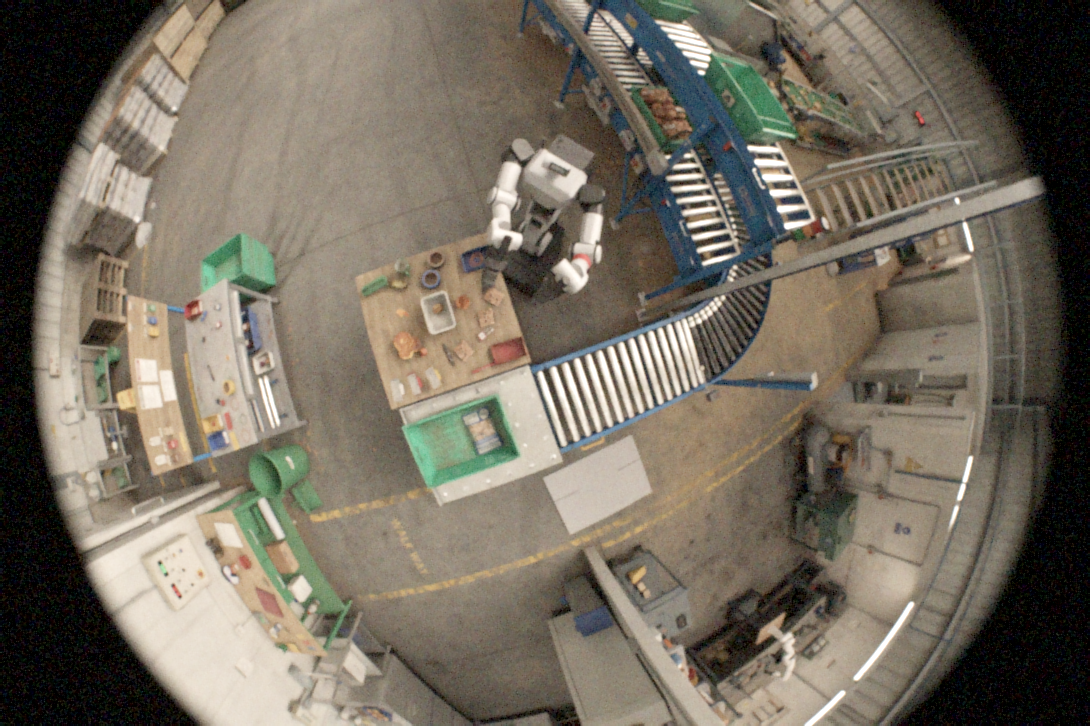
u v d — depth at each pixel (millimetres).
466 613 2323
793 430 3193
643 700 1165
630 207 2450
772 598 2852
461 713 2057
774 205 1263
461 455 1868
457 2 2733
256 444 2053
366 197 2422
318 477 2180
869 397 3720
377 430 2336
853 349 3624
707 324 2279
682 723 877
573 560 2568
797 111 2856
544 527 2543
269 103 2157
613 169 2906
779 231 1299
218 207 2022
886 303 3695
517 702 2266
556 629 2211
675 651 1363
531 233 1949
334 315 2319
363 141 2430
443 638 2237
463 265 1739
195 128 1808
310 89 2291
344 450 2259
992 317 1946
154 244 1698
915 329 3106
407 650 2129
